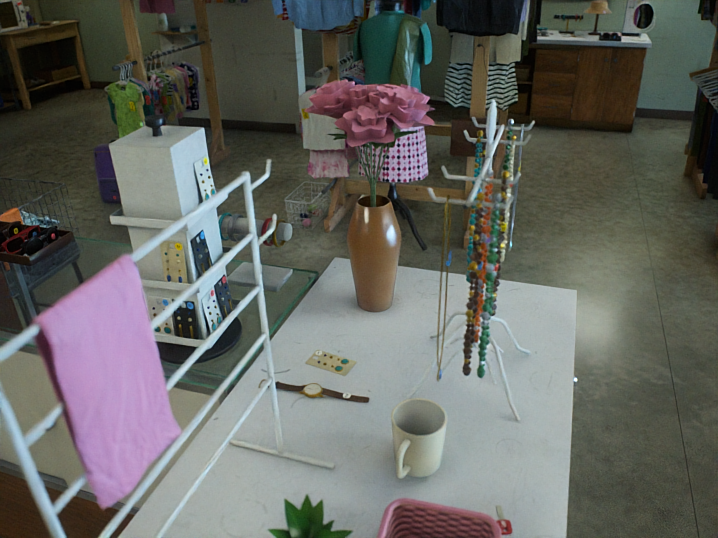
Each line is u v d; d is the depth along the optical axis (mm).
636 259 3518
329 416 1124
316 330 1372
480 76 3427
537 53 5651
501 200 889
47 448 1584
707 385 2526
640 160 5033
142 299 598
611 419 2370
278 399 1169
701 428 2307
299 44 5621
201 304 1236
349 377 1222
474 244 831
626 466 2157
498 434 1070
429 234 3886
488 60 3374
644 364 2664
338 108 1181
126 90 4017
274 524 917
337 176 3879
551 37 5658
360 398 1160
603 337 2852
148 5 4232
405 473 961
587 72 5587
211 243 1251
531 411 1119
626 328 2911
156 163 1086
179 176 1103
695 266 3425
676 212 4088
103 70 8071
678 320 2956
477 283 912
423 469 977
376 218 1305
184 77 4502
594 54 5494
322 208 4305
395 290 1516
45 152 5707
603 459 2190
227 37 5721
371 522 916
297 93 5766
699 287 3223
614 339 2835
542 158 5131
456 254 3634
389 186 3689
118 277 562
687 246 3645
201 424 1290
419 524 870
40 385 1426
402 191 3975
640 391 2508
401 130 3378
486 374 1218
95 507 1642
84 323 521
